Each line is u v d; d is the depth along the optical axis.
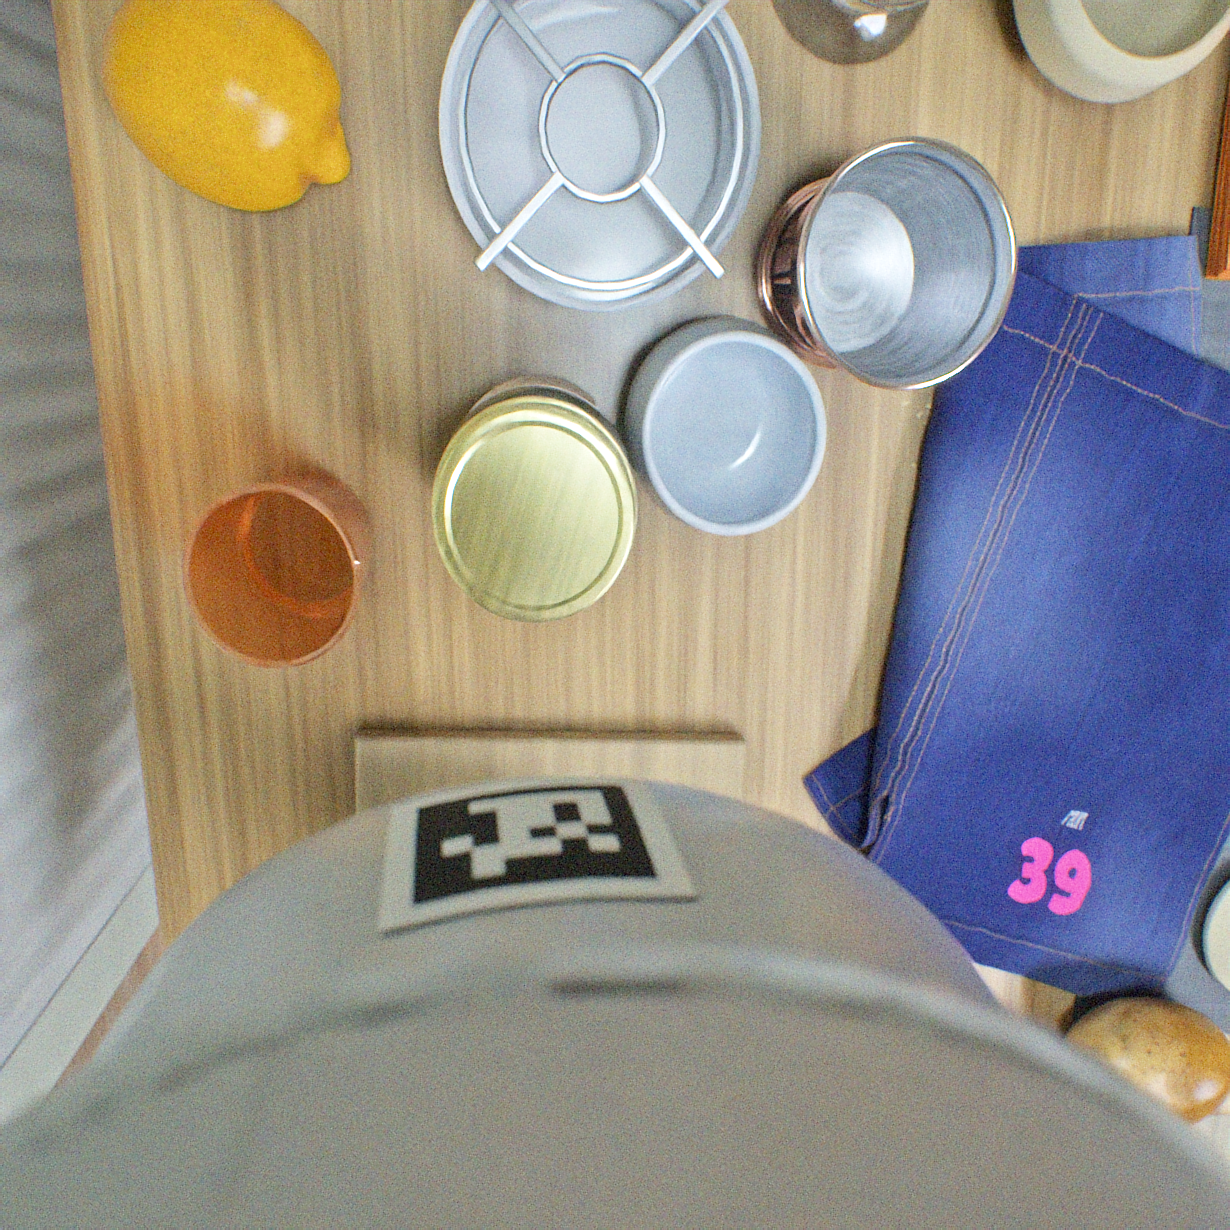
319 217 0.478
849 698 0.554
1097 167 0.503
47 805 0.714
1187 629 0.548
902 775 0.533
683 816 0.082
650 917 0.067
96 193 0.467
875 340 0.501
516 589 0.387
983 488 0.509
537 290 0.440
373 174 0.476
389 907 0.068
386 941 0.065
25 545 0.705
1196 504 0.539
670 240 0.488
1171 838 0.586
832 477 0.526
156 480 0.498
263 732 0.531
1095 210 0.507
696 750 0.539
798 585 0.538
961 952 0.084
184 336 0.484
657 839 0.076
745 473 0.509
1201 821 0.585
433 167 0.477
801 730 0.556
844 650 0.548
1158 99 0.498
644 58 0.469
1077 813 0.575
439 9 0.462
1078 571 0.541
